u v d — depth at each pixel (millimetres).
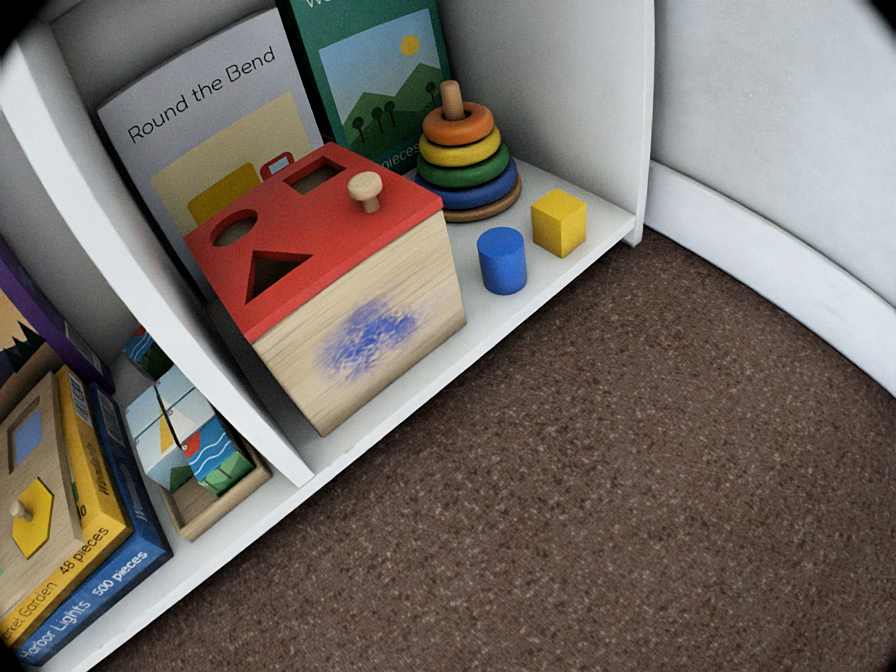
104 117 298
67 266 372
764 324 419
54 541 232
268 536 372
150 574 310
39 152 119
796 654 239
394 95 493
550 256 449
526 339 454
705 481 344
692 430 372
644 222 517
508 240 404
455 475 385
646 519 337
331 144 390
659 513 337
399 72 478
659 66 374
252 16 343
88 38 262
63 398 329
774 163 344
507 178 480
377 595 334
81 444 296
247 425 278
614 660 277
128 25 284
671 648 273
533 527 350
